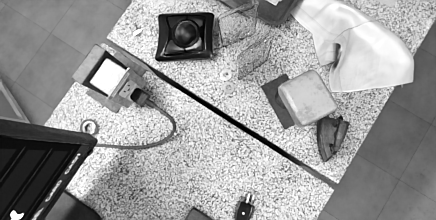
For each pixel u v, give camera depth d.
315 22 0.736
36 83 1.749
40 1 1.819
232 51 0.742
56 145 0.484
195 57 0.718
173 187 0.702
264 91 0.721
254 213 0.687
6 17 1.814
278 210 0.686
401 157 1.608
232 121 1.047
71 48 1.770
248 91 0.726
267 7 0.751
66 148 0.516
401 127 1.629
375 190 1.590
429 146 1.609
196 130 0.719
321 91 0.530
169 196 0.700
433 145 1.609
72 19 1.795
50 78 1.749
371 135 1.630
